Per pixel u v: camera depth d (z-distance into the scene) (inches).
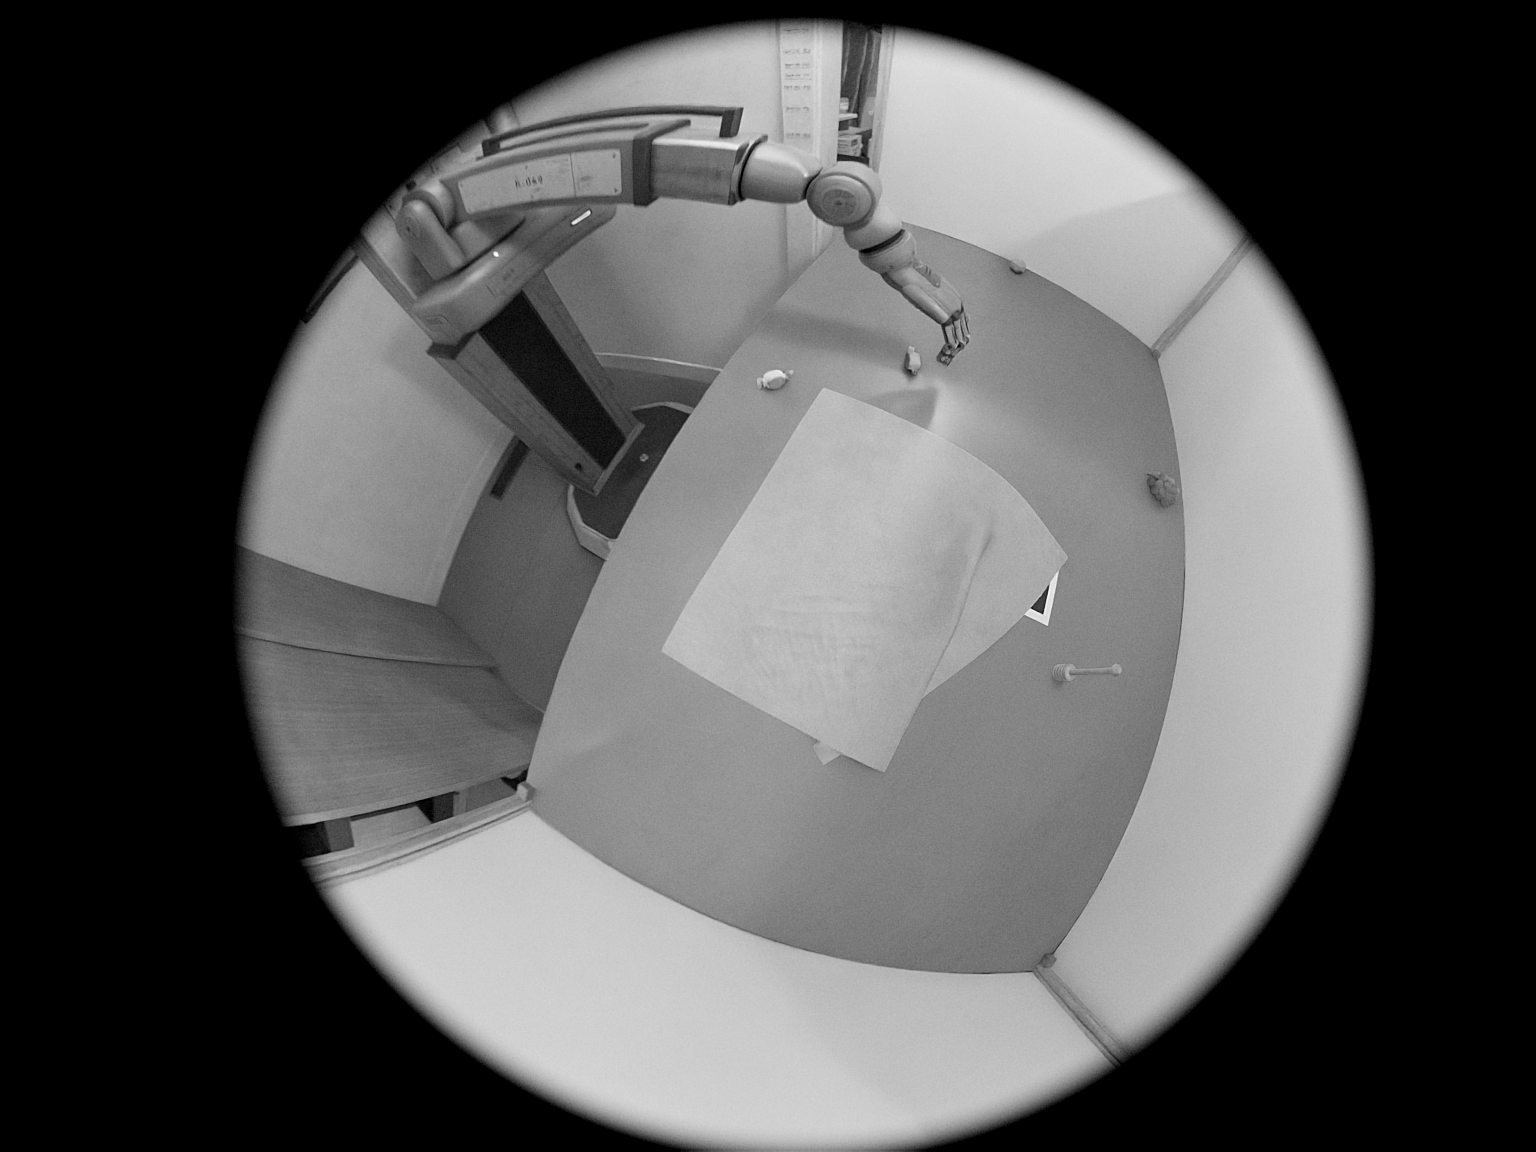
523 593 48.31
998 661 15.36
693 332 43.97
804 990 9.55
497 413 25.07
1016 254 21.07
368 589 31.24
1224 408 12.21
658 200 22.21
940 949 12.33
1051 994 8.63
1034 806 13.91
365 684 17.54
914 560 16.24
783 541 16.43
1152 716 14.49
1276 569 8.07
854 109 28.47
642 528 16.66
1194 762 10.70
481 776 20.84
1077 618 15.69
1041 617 15.72
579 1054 2.85
